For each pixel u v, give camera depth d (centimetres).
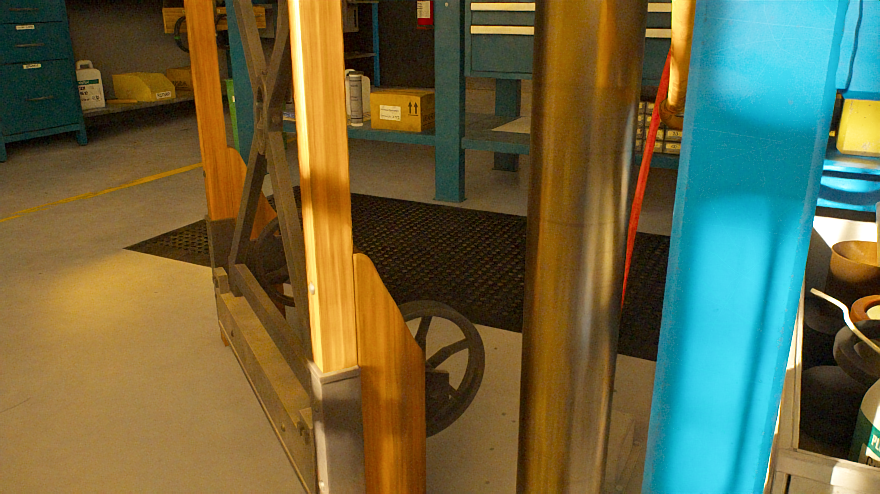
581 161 78.5
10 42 358.7
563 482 92.9
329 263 88.6
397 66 683.3
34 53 371.1
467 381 118.9
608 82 75.6
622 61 75.3
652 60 238.3
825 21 27.8
